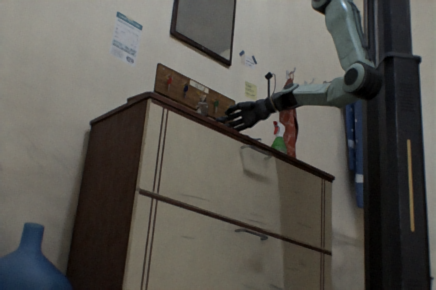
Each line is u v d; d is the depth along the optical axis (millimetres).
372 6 2068
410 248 1636
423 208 1687
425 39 3584
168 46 2361
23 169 1819
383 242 1705
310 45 3064
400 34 1910
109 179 1801
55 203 1868
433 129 3351
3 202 1752
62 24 2036
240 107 2171
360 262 2940
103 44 2139
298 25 3029
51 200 1861
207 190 1846
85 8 2119
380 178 1784
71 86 2006
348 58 1855
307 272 2090
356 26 1912
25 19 1941
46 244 1816
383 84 1856
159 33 2343
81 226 1841
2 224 1736
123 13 2237
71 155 1946
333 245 2819
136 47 2243
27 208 1800
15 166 1803
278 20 2918
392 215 1683
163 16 2379
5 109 1822
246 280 1875
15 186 1789
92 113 2040
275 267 1982
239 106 2174
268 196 2037
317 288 2109
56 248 1836
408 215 1671
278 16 2926
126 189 1709
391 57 1864
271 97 2120
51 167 1886
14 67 1875
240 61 2648
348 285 2830
